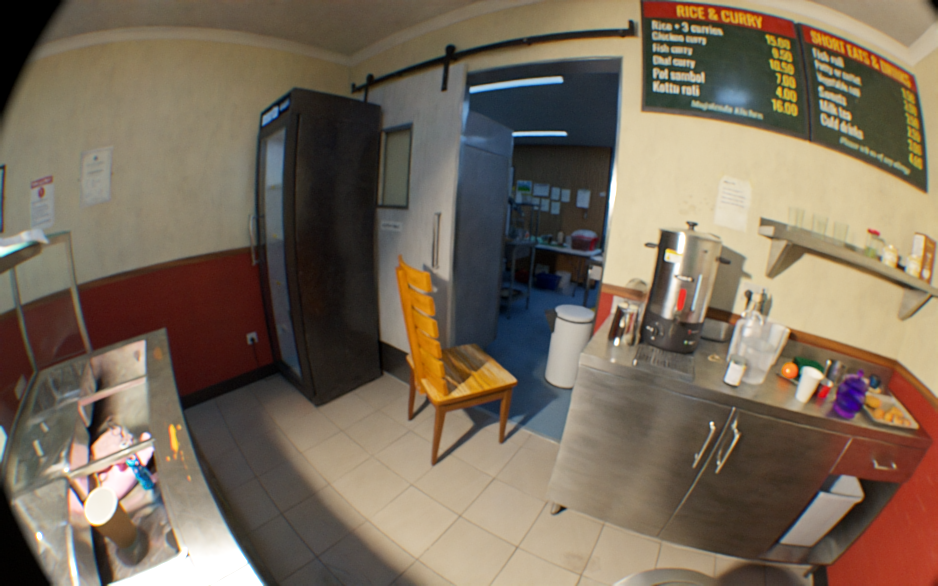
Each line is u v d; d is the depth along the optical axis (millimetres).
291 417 1664
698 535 826
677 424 826
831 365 720
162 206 1112
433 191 1675
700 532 821
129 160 819
